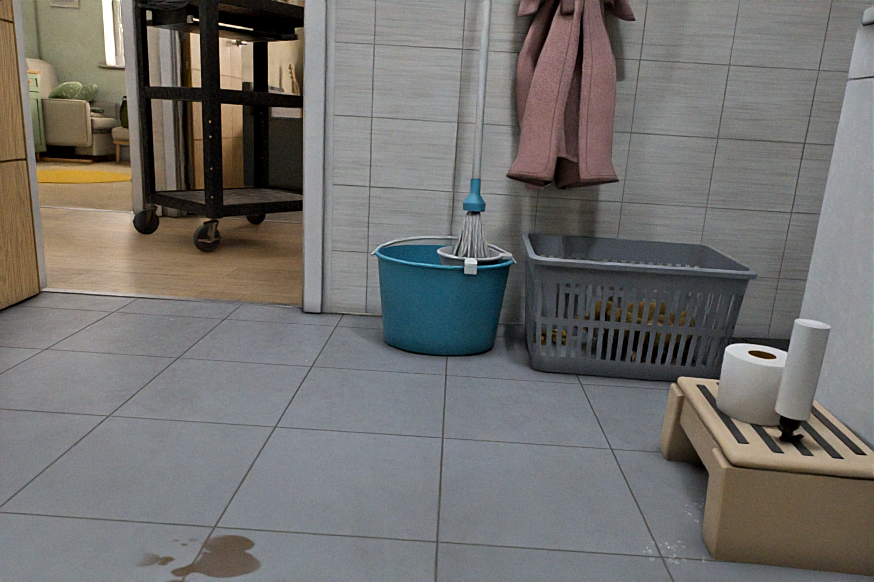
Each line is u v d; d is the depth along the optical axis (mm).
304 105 1902
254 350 1695
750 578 928
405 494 1084
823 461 941
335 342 1791
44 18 6743
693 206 1942
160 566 881
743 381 1044
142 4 2835
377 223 1980
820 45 1823
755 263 1979
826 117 1869
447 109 1892
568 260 1555
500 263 1844
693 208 1943
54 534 932
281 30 3227
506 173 1932
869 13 1201
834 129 1877
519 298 2025
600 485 1148
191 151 3684
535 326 1957
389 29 1842
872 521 937
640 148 1904
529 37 1785
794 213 1939
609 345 1625
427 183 1946
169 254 2731
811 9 1800
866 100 1210
